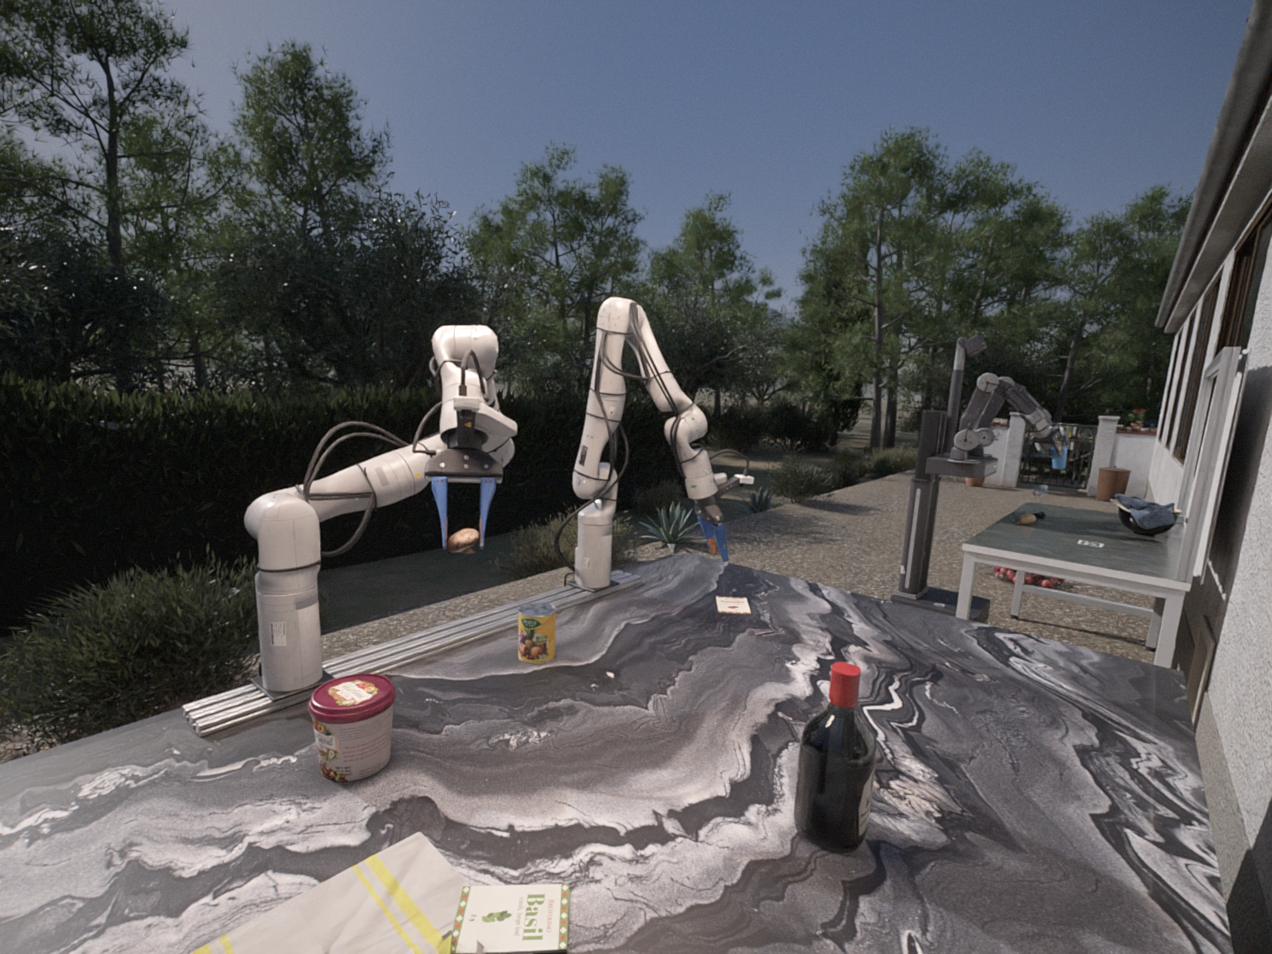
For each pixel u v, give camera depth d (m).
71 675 2.184
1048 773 0.922
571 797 0.827
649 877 0.696
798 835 0.772
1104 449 8.831
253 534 0.995
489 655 1.249
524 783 0.852
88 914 0.622
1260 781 1.383
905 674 1.236
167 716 0.989
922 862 0.735
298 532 0.994
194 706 0.979
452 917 0.633
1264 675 1.499
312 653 1.046
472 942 0.602
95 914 0.622
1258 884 1.258
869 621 1.521
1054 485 9.375
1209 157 2.813
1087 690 1.197
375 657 1.176
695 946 0.612
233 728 0.957
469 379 0.953
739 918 0.647
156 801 0.789
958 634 1.459
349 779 0.841
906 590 3.338
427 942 0.601
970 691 1.174
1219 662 2.014
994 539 2.632
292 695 1.021
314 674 1.054
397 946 0.598
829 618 1.531
